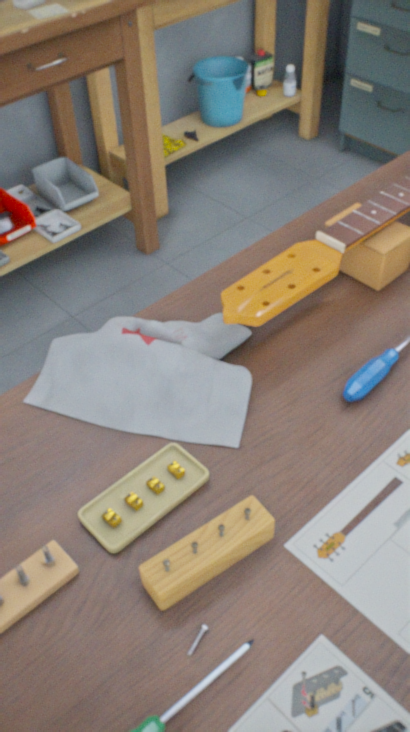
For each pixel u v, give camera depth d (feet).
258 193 8.848
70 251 8.071
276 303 2.606
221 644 1.949
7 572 2.126
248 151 9.636
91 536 2.208
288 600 2.036
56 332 7.075
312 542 2.167
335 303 2.984
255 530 2.094
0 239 6.958
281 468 2.375
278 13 9.736
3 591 2.040
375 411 2.544
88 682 1.884
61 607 2.041
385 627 1.967
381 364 2.600
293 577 2.087
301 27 10.213
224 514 2.138
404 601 2.020
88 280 7.671
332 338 2.828
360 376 2.553
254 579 2.087
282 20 9.863
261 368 2.719
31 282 7.677
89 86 8.063
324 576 2.085
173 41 8.711
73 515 2.266
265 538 2.152
